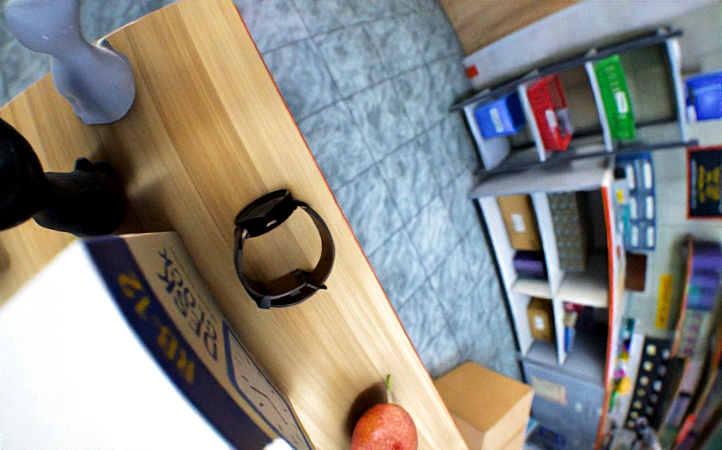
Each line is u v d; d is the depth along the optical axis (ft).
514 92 4.517
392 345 0.835
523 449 6.185
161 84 0.495
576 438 6.033
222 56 0.566
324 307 0.717
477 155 5.754
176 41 0.502
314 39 3.771
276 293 0.586
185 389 0.168
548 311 5.902
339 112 4.019
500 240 5.642
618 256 3.617
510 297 5.956
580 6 3.028
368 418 0.692
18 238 0.319
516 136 5.553
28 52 1.607
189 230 0.546
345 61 4.055
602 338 5.363
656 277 3.965
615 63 2.474
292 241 0.673
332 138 3.967
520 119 4.789
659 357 4.296
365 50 4.245
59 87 0.272
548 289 5.183
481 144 5.115
